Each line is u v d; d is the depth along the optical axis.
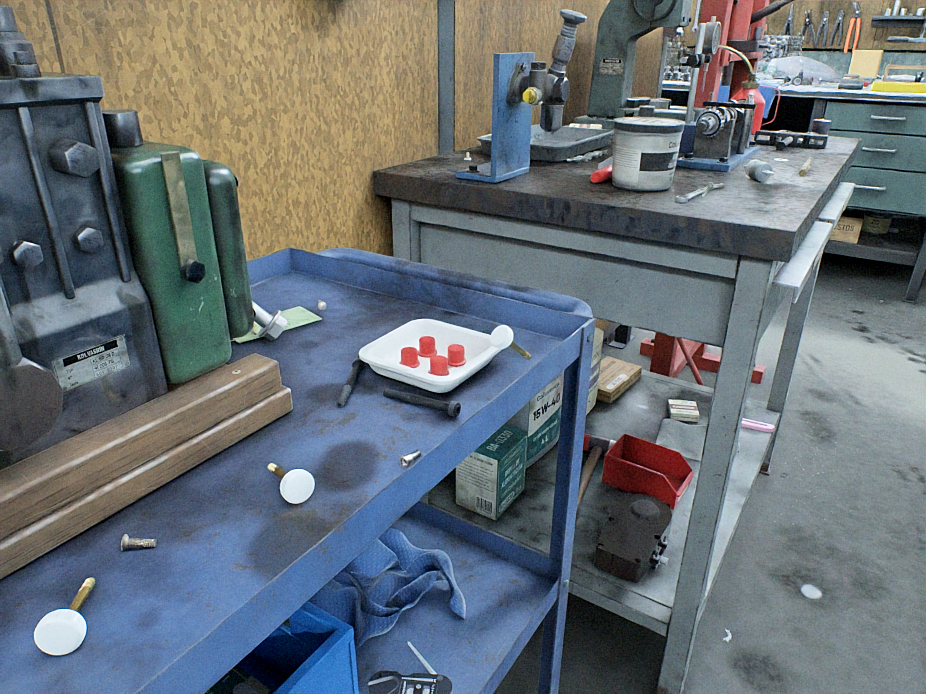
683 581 1.076
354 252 0.928
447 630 0.784
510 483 1.380
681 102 4.230
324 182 1.014
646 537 1.253
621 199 0.926
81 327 0.435
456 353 0.644
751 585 1.473
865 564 1.535
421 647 0.762
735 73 2.024
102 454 0.437
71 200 0.421
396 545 0.867
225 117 0.840
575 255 1.006
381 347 0.654
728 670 1.275
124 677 0.341
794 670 1.276
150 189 0.447
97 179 0.431
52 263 0.420
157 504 0.465
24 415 0.383
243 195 0.892
